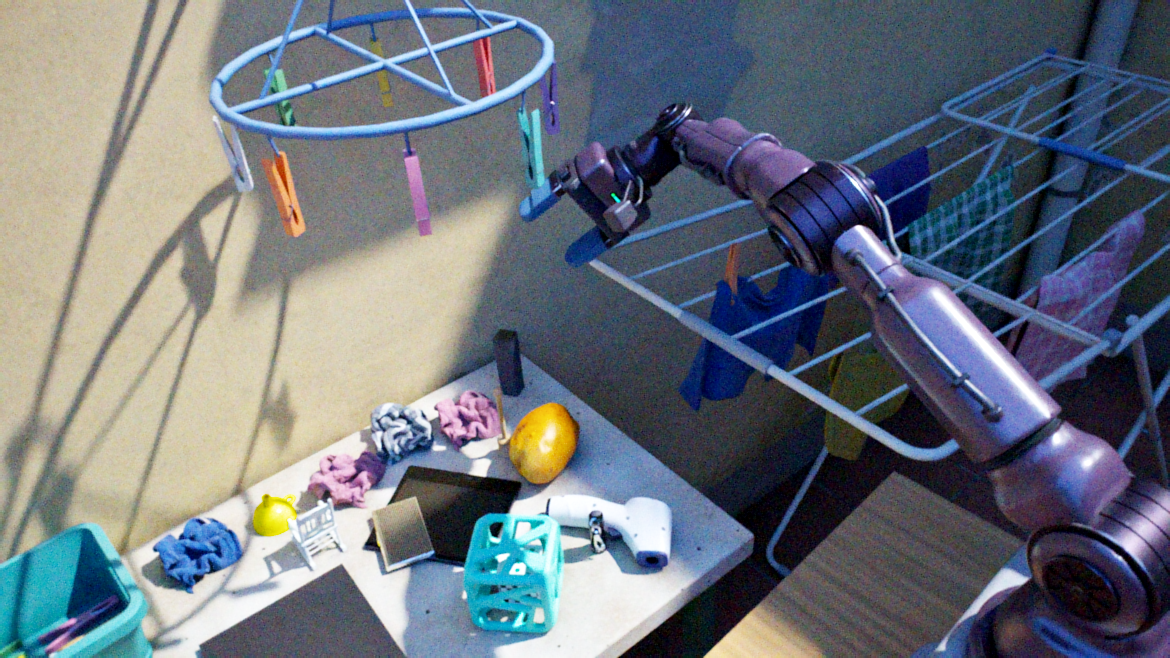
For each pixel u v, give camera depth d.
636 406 1.626
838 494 2.109
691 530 1.035
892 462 2.179
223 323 1.030
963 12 1.728
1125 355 2.429
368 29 0.982
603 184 0.935
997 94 1.963
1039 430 0.568
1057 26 1.998
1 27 0.772
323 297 1.100
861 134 1.693
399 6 0.993
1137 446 2.163
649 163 0.927
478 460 1.153
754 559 1.974
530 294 1.325
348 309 1.132
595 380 1.516
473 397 1.233
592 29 1.178
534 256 1.296
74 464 0.993
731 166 0.749
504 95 0.711
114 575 0.963
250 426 1.117
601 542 0.996
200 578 1.030
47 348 0.918
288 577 1.022
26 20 0.781
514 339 1.203
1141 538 0.533
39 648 0.963
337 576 1.005
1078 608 0.559
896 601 0.917
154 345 0.989
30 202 0.847
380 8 0.980
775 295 1.213
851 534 0.991
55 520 1.008
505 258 1.262
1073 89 2.198
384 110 1.039
